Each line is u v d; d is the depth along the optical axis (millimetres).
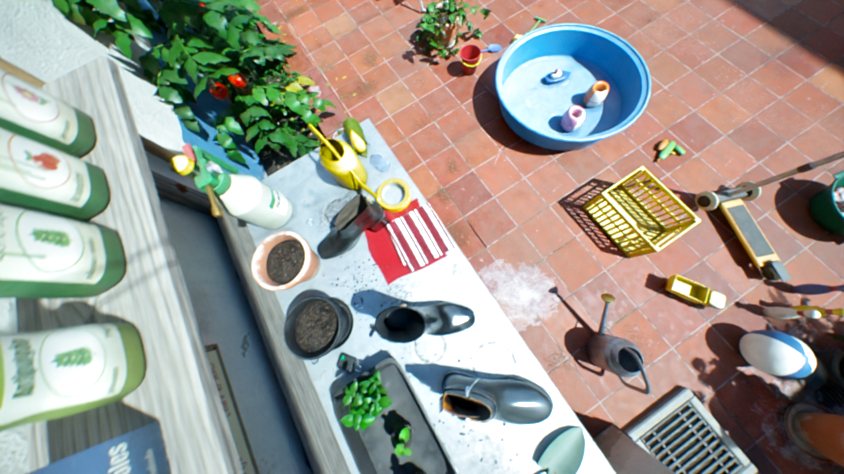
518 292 1469
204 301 584
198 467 256
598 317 1397
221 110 1335
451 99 1893
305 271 643
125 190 360
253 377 585
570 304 1428
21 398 203
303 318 637
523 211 1603
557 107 1787
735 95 1698
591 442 588
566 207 1586
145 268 323
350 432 608
